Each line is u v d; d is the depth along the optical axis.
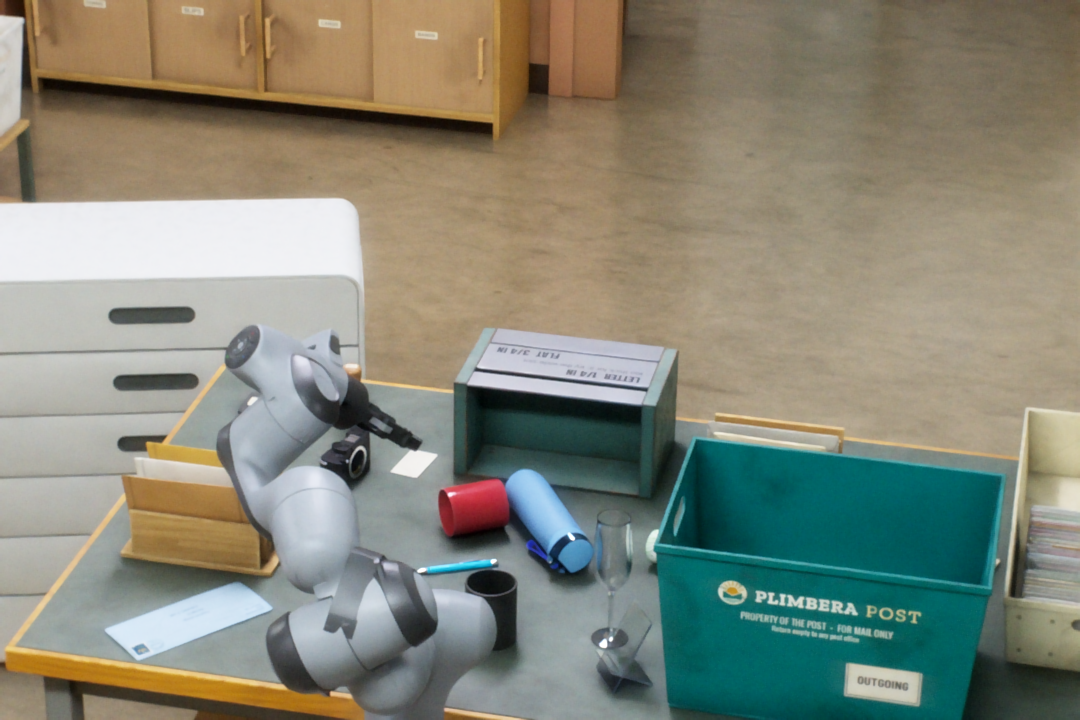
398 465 4.353
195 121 7.979
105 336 4.894
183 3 7.944
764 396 6.350
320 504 3.130
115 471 5.030
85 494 5.048
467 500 4.106
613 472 4.333
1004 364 6.529
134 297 4.862
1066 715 3.713
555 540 4.020
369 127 7.958
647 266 7.046
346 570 3.092
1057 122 8.073
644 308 6.801
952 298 6.884
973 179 7.642
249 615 3.916
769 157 7.781
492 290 6.890
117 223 5.073
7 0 8.157
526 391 4.224
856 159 7.775
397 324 6.691
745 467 3.848
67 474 5.024
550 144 7.853
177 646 3.841
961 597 3.494
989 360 6.549
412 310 6.769
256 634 3.874
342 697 3.728
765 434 4.282
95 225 5.062
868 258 7.114
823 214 7.390
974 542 3.809
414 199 7.448
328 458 4.241
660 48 8.654
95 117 7.994
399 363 6.486
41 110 8.039
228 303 4.885
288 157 7.724
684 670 3.671
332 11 7.841
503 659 3.821
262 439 3.368
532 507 4.109
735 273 7.012
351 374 4.442
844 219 7.359
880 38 8.772
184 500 3.995
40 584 5.132
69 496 5.047
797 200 7.481
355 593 3.083
